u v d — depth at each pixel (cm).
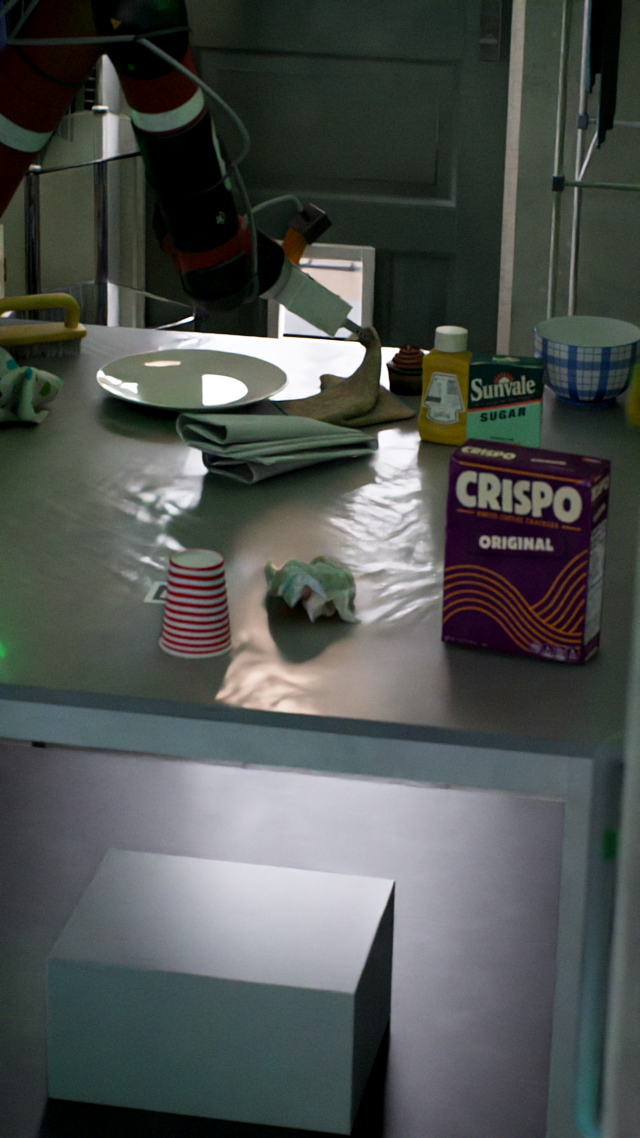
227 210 351.0
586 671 309.1
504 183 637.6
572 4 603.3
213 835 421.6
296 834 422.5
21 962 385.4
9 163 359.1
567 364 387.9
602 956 224.1
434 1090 358.1
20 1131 347.3
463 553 310.9
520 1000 379.2
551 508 305.0
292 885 366.3
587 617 308.9
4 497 354.9
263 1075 347.5
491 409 353.0
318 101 642.0
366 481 363.5
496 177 640.9
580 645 309.0
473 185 642.4
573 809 296.5
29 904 400.6
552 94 610.5
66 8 348.1
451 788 493.4
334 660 310.3
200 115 341.2
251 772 441.7
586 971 224.6
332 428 369.3
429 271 651.4
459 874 412.0
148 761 444.4
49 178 635.3
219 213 350.0
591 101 609.6
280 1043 345.5
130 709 300.9
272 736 300.0
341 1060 344.7
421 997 379.3
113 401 390.9
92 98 626.9
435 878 410.7
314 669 307.9
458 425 375.7
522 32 622.1
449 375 373.9
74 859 413.5
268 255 374.8
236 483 361.6
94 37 331.3
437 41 632.7
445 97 637.5
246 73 642.6
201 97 341.2
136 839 419.8
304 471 366.4
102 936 352.8
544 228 620.7
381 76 638.0
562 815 430.4
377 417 384.0
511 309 628.0
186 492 358.1
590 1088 228.1
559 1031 305.6
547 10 604.6
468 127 638.1
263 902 361.9
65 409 387.2
